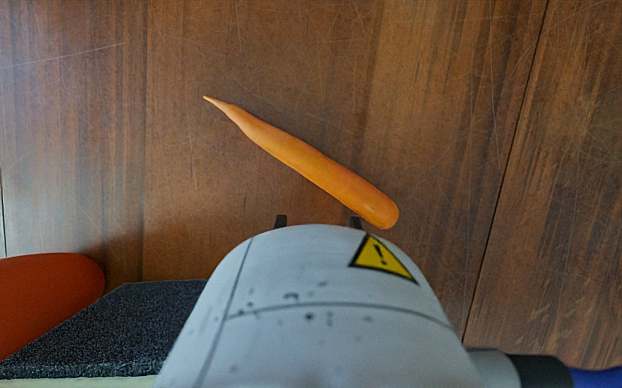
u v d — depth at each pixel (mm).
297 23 183
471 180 196
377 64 185
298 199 203
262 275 56
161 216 210
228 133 197
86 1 185
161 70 191
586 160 191
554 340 215
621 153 189
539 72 182
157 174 204
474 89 186
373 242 69
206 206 207
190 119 196
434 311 55
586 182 194
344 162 198
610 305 209
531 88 184
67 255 198
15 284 152
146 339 145
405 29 181
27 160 206
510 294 210
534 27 178
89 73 193
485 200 198
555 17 177
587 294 208
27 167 207
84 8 186
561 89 184
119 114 198
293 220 206
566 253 203
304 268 56
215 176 203
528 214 199
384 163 197
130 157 203
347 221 205
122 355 134
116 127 199
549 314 212
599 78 182
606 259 203
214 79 191
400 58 184
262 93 191
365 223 205
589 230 199
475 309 213
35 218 214
